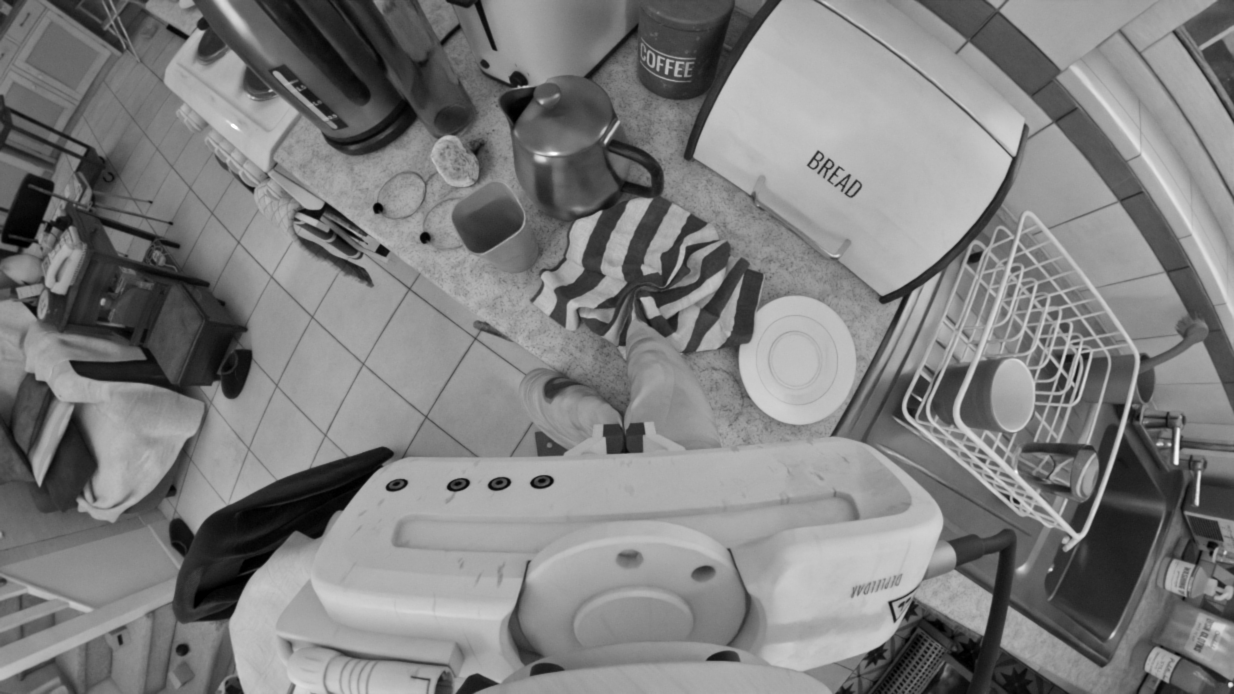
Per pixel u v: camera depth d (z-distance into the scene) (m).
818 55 0.287
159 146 1.272
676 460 0.137
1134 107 0.249
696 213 0.423
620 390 0.406
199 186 1.279
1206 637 0.317
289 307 1.279
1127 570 0.465
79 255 0.642
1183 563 0.392
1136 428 0.439
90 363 0.741
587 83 0.302
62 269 0.609
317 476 0.846
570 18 0.318
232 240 1.277
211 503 1.193
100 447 0.761
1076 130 0.284
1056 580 0.597
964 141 0.281
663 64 0.373
